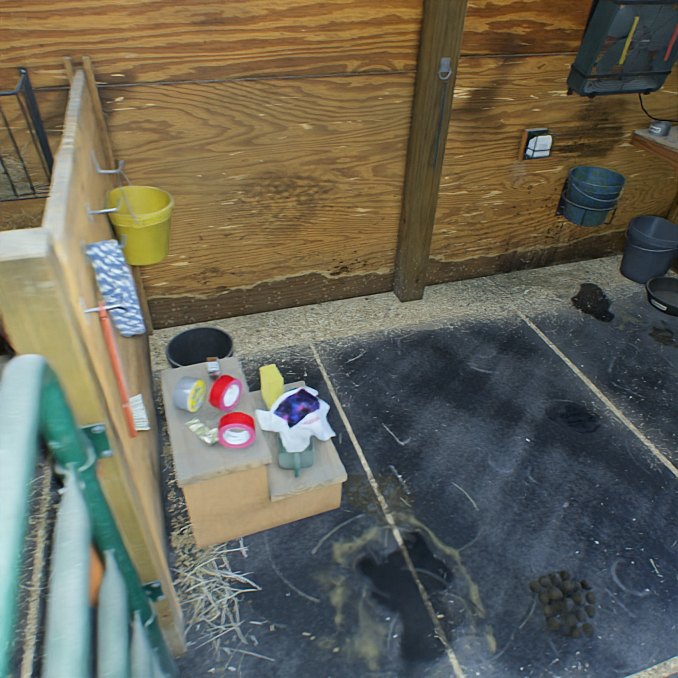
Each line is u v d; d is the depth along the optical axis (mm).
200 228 2623
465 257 3267
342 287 3113
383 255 3067
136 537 1233
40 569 1853
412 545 1964
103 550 1058
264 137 2455
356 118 2537
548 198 3193
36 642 1670
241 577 1847
